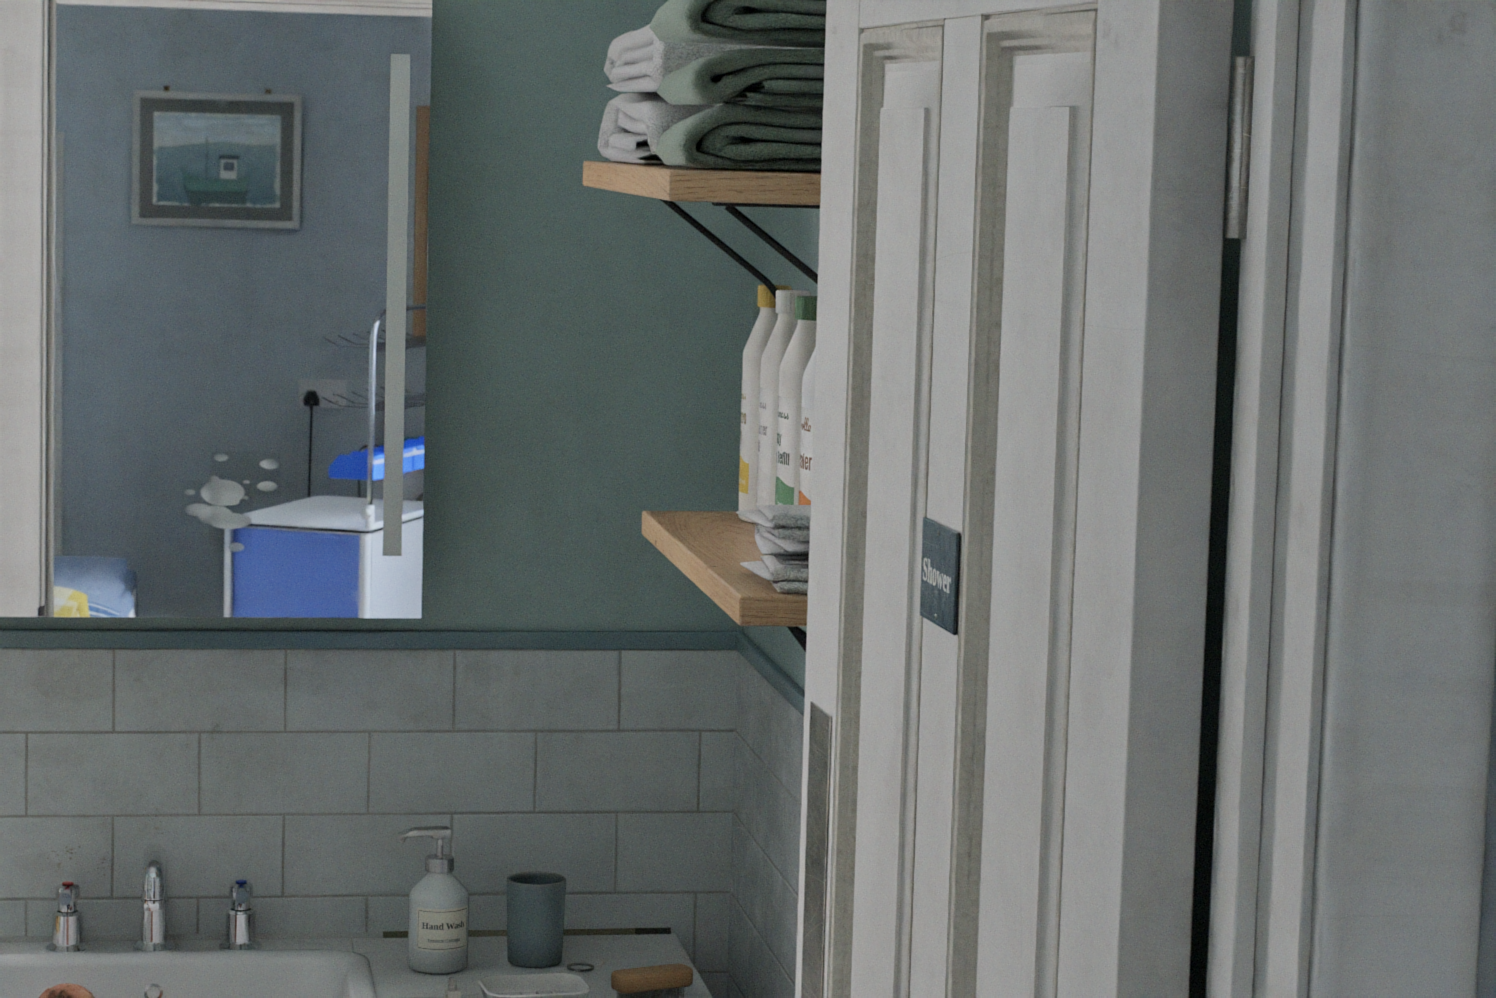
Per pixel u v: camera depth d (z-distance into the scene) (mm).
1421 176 1638
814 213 3499
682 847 3939
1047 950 2003
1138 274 1809
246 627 3828
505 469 3858
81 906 3826
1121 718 1834
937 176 2238
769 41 2789
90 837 3818
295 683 3838
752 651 3795
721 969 3965
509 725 3886
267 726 3838
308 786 3855
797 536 2772
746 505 3275
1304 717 1684
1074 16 1930
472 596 3869
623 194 3843
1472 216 1636
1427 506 1657
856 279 2473
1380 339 1646
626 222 3847
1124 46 1836
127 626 3805
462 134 3803
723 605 2839
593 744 3906
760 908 3742
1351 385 1645
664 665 3909
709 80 2752
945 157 2216
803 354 3053
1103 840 1865
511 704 3884
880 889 2399
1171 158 1789
